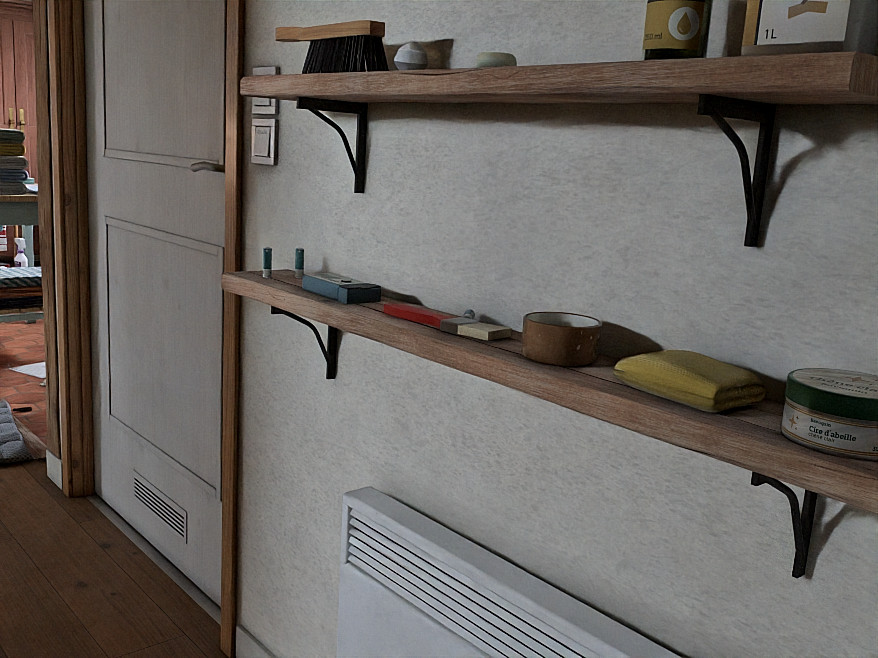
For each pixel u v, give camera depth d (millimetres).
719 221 915
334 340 1479
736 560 936
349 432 1478
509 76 929
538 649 1075
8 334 4621
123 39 2199
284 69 1530
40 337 4599
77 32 2383
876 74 687
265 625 1774
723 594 952
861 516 829
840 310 827
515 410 1171
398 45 1287
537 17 1079
